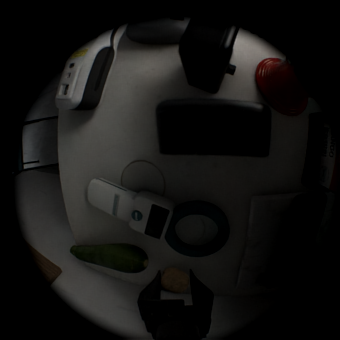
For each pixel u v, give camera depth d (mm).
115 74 167
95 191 197
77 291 230
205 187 197
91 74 130
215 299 269
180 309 139
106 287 271
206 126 83
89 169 216
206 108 79
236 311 229
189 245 217
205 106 79
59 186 798
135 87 171
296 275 131
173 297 275
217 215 184
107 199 197
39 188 718
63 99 133
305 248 148
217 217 185
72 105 138
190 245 217
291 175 173
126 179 210
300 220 165
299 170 169
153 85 168
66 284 235
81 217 249
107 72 155
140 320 205
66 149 213
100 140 199
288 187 178
